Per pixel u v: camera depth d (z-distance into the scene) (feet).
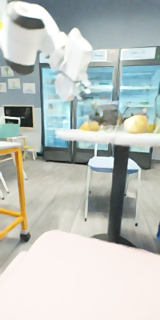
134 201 4.936
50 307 0.781
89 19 9.218
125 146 2.053
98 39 9.388
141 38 9.013
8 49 1.475
